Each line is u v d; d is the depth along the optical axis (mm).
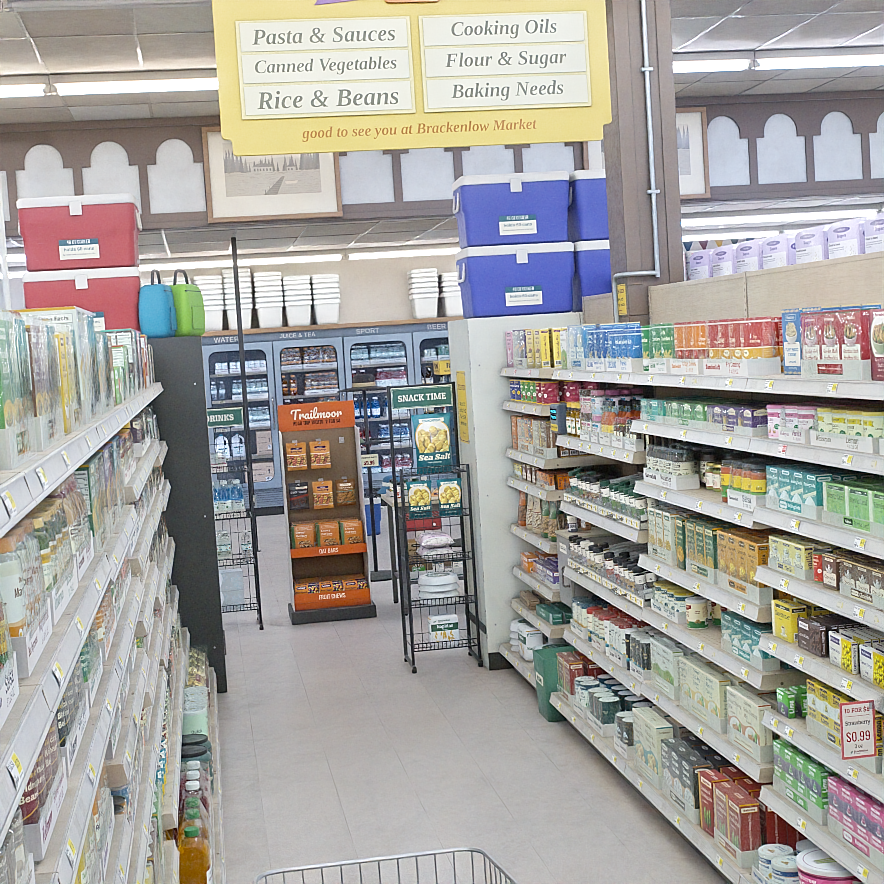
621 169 6777
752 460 4617
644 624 6003
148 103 11166
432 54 4517
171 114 11767
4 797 1394
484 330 7944
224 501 9635
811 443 3993
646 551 6563
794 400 5244
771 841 4511
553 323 8002
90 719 2544
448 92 4531
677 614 5280
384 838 5436
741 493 4552
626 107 6764
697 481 5192
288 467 9944
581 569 6571
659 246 6831
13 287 16282
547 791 5871
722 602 4715
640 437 5649
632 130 6775
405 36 4501
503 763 6295
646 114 6787
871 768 3769
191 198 11979
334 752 6634
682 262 6847
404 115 4523
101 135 11822
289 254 15722
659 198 6819
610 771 6084
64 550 2456
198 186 11982
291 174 12044
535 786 5946
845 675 3845
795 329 4248
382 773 6262
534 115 4586
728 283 5808
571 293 8095
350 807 5827
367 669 8290
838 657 3931
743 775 4794
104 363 3745
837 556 3924
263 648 9063
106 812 2830
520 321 7973
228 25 4424
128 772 3056
